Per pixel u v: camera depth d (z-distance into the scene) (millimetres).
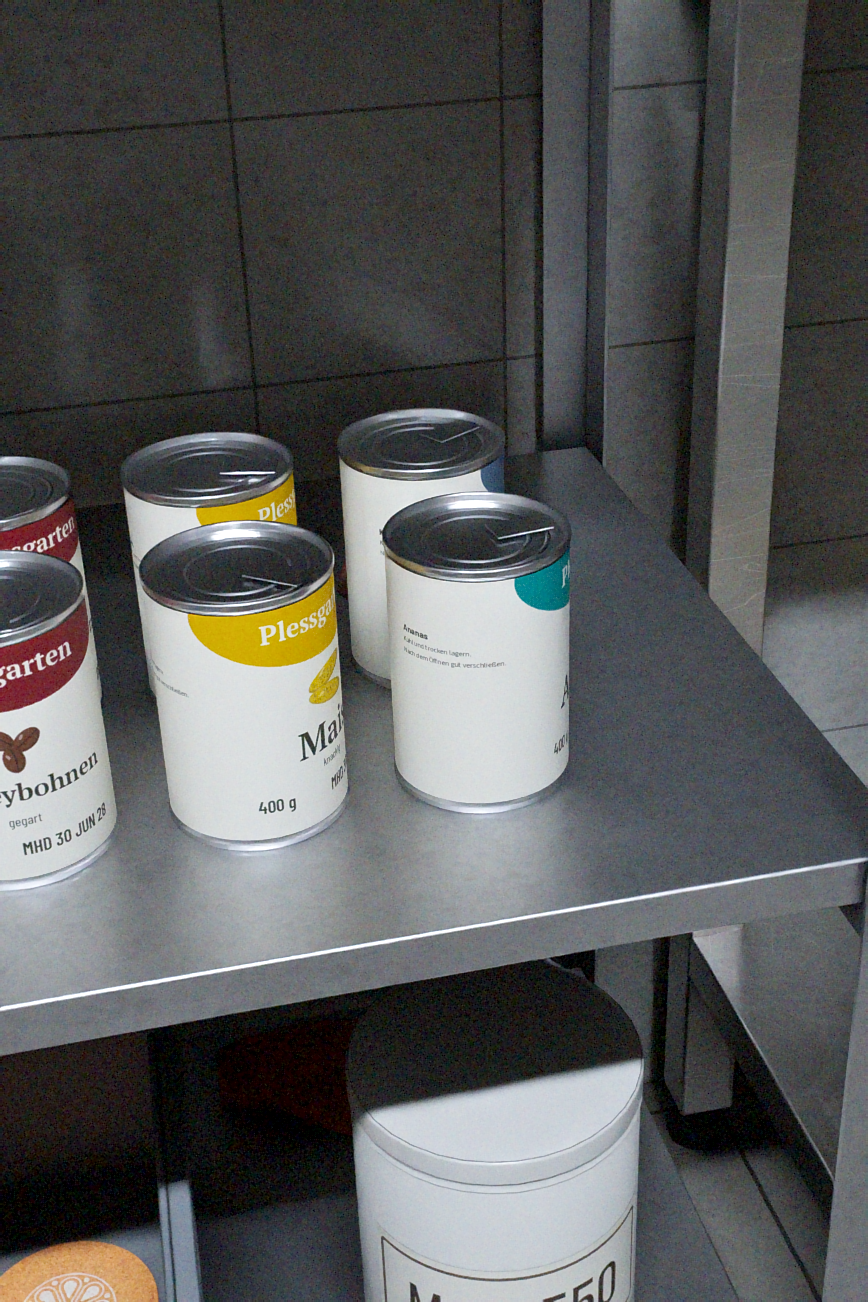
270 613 631
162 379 979
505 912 639
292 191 946
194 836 685
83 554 921
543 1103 841
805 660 1176
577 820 690
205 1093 1127
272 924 637
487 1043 880
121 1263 985
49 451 984
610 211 946
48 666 627
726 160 920
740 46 889
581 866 663
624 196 991
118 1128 1035
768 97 905
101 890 659
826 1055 1068
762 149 918
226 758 658
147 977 613
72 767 651
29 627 615
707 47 961
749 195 928
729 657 801
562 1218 838
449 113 946
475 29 928
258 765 660
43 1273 980
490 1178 814
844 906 708
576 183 967
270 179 940
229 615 628
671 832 681
